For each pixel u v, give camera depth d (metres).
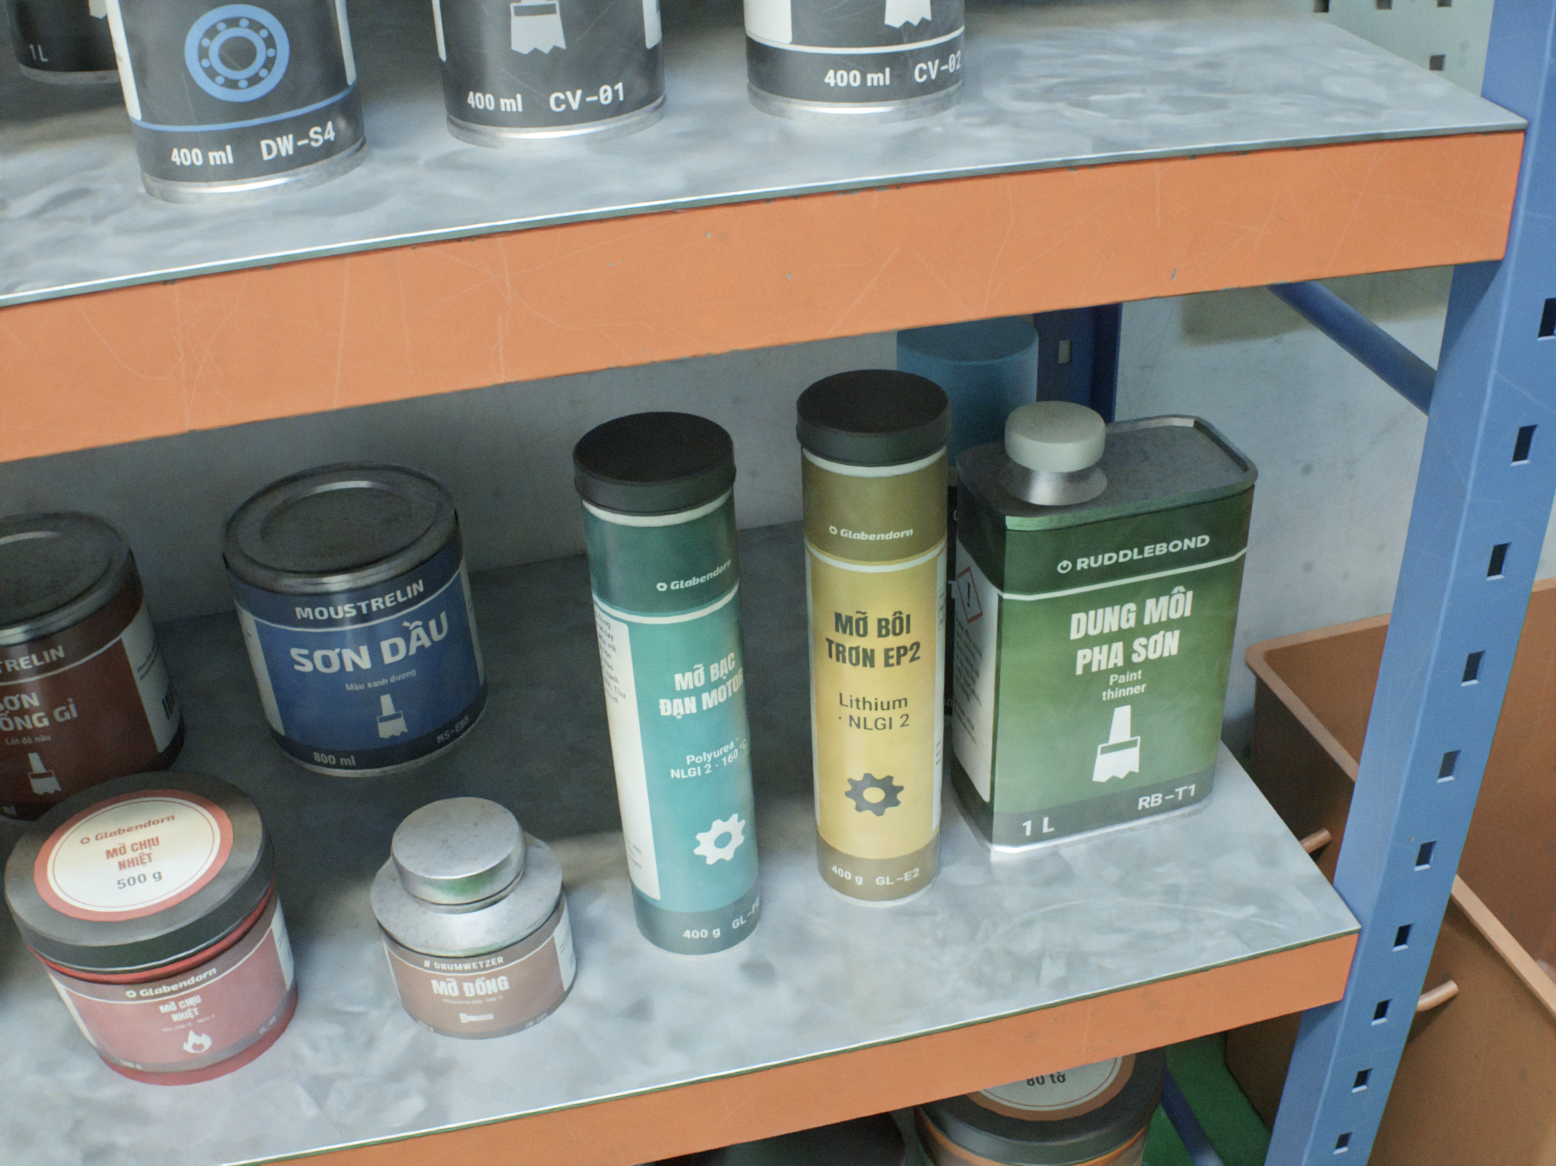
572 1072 0.644
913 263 0.474
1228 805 0.767
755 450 0.960
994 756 0.713
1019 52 0.559
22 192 0.479
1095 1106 0.840
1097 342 0.970
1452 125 0.492
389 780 0.797
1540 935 1.324
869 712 0.658
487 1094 0.635
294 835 0.764
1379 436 1.072
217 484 0.885
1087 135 0.483
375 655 0.763
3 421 0.429
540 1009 0.664
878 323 0.482
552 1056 0.651
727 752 0.640
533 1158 0.646
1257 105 0.507
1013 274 0.484
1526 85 0.496
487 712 0.841
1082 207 0.477
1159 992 0.686
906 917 0.713
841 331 0.480
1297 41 0.571
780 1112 0.667
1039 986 0.677
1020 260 0.482
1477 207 0.511
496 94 0.477
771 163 0.467
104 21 0.564
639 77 0.487
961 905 0.718
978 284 0.483
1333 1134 0.783
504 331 0.454
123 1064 0.631
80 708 0.742
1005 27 0.588
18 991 0.680
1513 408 0.557
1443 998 0.904
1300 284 0.690
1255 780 1.106
